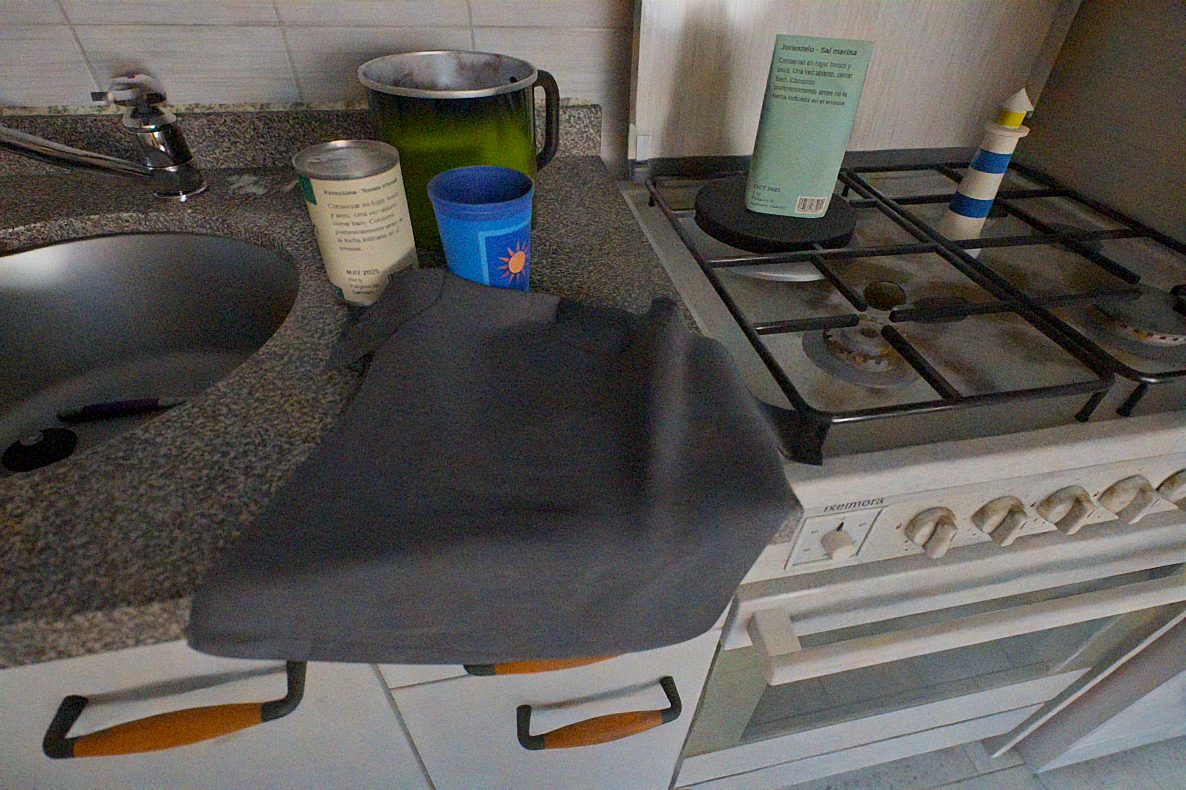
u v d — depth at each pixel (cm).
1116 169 73.6
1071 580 58.6
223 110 66.5
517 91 48.9
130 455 34.9
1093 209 71.1
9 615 27.2
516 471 34.6
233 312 65.6
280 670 39.1
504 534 31.0
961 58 75.3
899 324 56.0
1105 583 70.9
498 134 49.4
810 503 39.9
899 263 65.5
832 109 56.7
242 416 37.7
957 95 78.2
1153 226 70.3
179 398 63.4
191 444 35.7
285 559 29.5
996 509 46.6
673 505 32.7
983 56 75.7
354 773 52.5
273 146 68.5
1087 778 102.4
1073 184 79.1
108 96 49.5
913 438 44.2
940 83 76.7
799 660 46.1
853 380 49.0
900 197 69.6
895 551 49.5
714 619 38.0
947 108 79.0
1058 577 57.4
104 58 61.9
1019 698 84.0
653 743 63.5
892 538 47.9
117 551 30.0
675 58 68.4
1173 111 67.0
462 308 44.7
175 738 34.6
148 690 37.5
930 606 55.6
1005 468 42.1
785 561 46.8
